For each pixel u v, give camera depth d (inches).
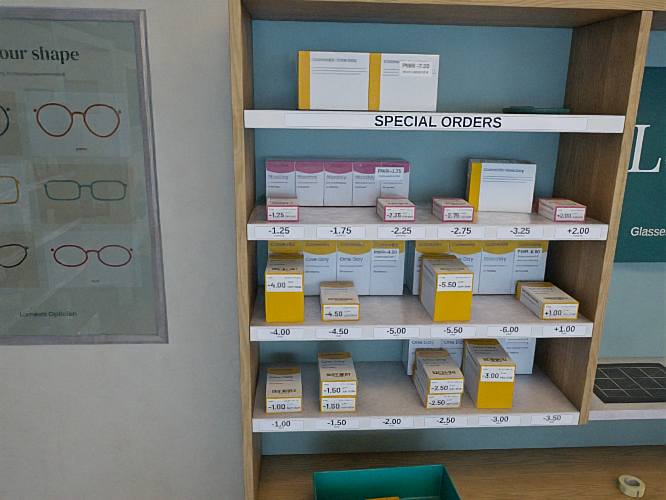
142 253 49.05
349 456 54.74
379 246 46.45
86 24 43.79
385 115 37.22
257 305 44.95
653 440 57.25
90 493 55.44
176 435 54.31
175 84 45.55
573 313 43.00
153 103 45.84
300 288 41.03
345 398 43.65
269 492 49.53
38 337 50.30
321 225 38.98
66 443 53.77
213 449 54.99
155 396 53.03
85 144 46.24
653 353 54.48
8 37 43.68
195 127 46.57
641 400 46.29
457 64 45.90
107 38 44.16
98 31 43.98
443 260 44.61
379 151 47.42
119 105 45.58
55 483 54.88
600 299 41.94
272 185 44.70
